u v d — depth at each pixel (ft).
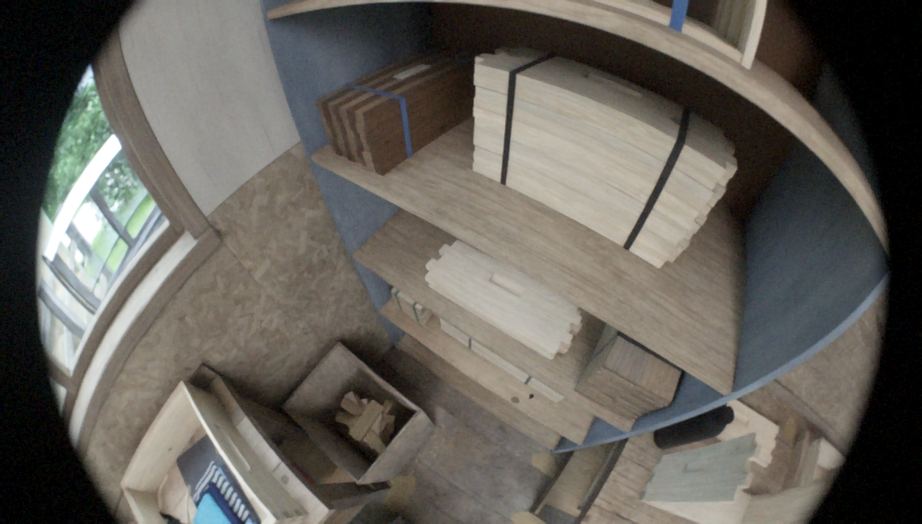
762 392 2.432
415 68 1.934
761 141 1.290
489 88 1.400
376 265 3.010
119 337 1.216
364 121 1.604
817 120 0.428
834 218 0.615
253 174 1.881
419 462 4.303
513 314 2.503
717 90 1.315
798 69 0.721
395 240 3.177
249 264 2.217
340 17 1.558
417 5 1.971
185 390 1.675
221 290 2.052
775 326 0.943
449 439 4.519
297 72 1.591
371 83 1.815
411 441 3.652
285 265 2.585
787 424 2.093
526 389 3.506
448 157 1.986
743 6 0.411
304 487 1.787
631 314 1.350
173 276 1.549
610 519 1.997
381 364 5.214
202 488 1.562
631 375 1.751
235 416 2.042
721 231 1.653
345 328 3.912
